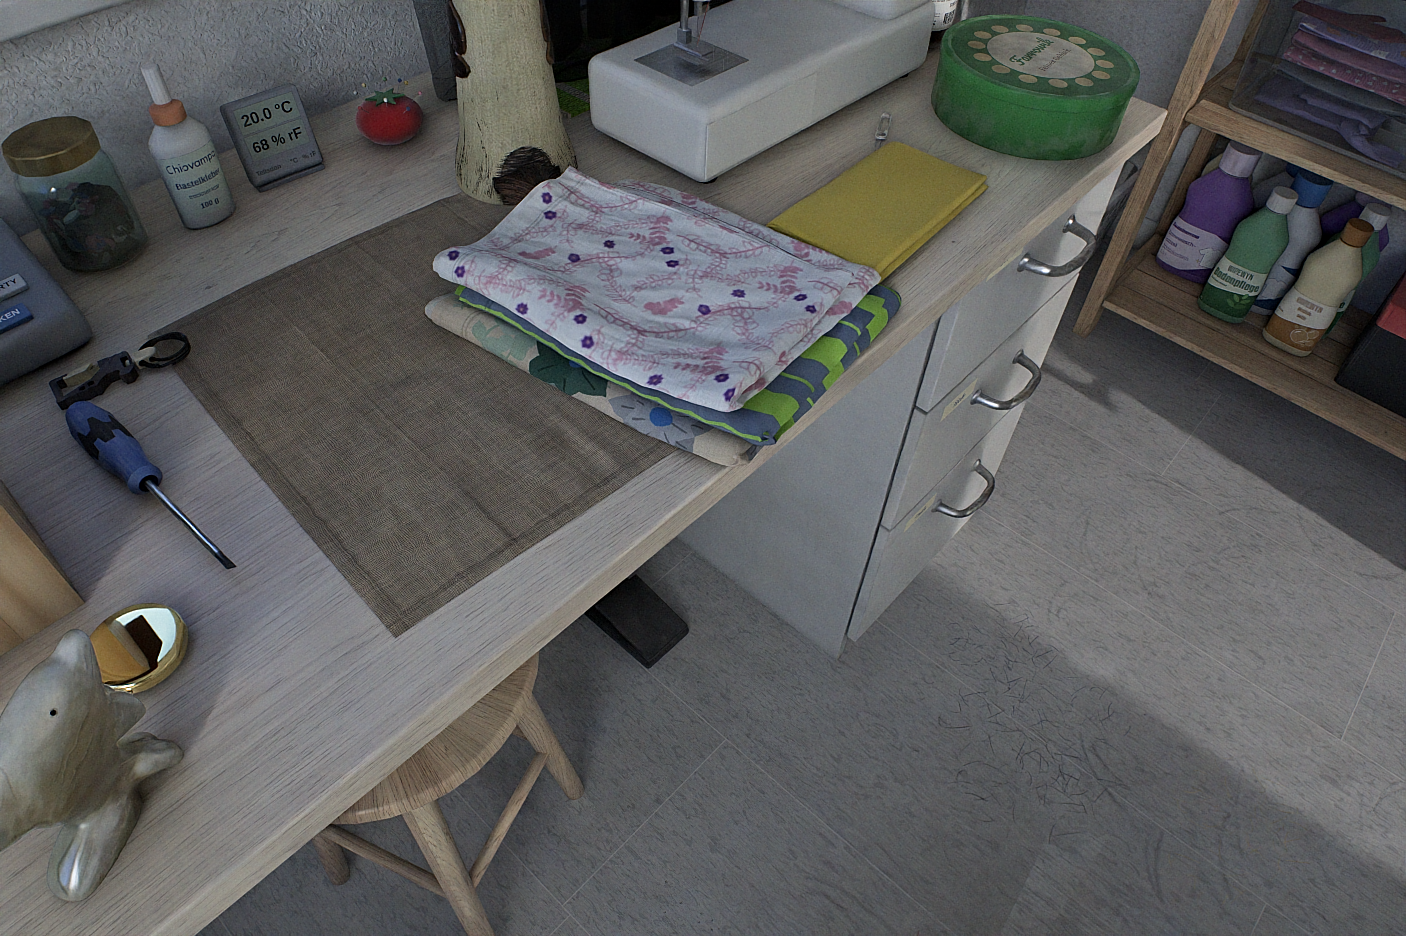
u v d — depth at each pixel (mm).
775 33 826
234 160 798
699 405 576
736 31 826
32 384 600
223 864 399
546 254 669
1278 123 1452
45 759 345
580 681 1291
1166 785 1211
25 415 581
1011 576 1438
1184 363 1802
